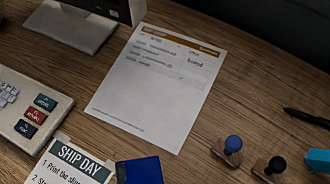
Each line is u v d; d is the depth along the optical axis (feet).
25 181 1.992
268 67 1.661
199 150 1.699
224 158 1.604
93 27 2.069
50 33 2.174
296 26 1.611
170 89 1.833
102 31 2.037
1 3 2.149
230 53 1.761
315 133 1.488
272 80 1.637
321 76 1.535
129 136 1.850
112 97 1.941
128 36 2.018
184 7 1.939
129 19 1.672
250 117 1.639
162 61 1.893
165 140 1.773
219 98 1.725
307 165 1.471
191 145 1.720
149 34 1.968
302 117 1.508
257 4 1.692
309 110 1.525
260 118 1.618
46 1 2.280
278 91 1.611
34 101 2.009
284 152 1.531
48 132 1.945
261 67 1.676
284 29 1.707
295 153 1.508
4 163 2.074
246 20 1.892
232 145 1.433
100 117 1.934
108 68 2.004
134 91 1.905
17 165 2.039
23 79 2.108
